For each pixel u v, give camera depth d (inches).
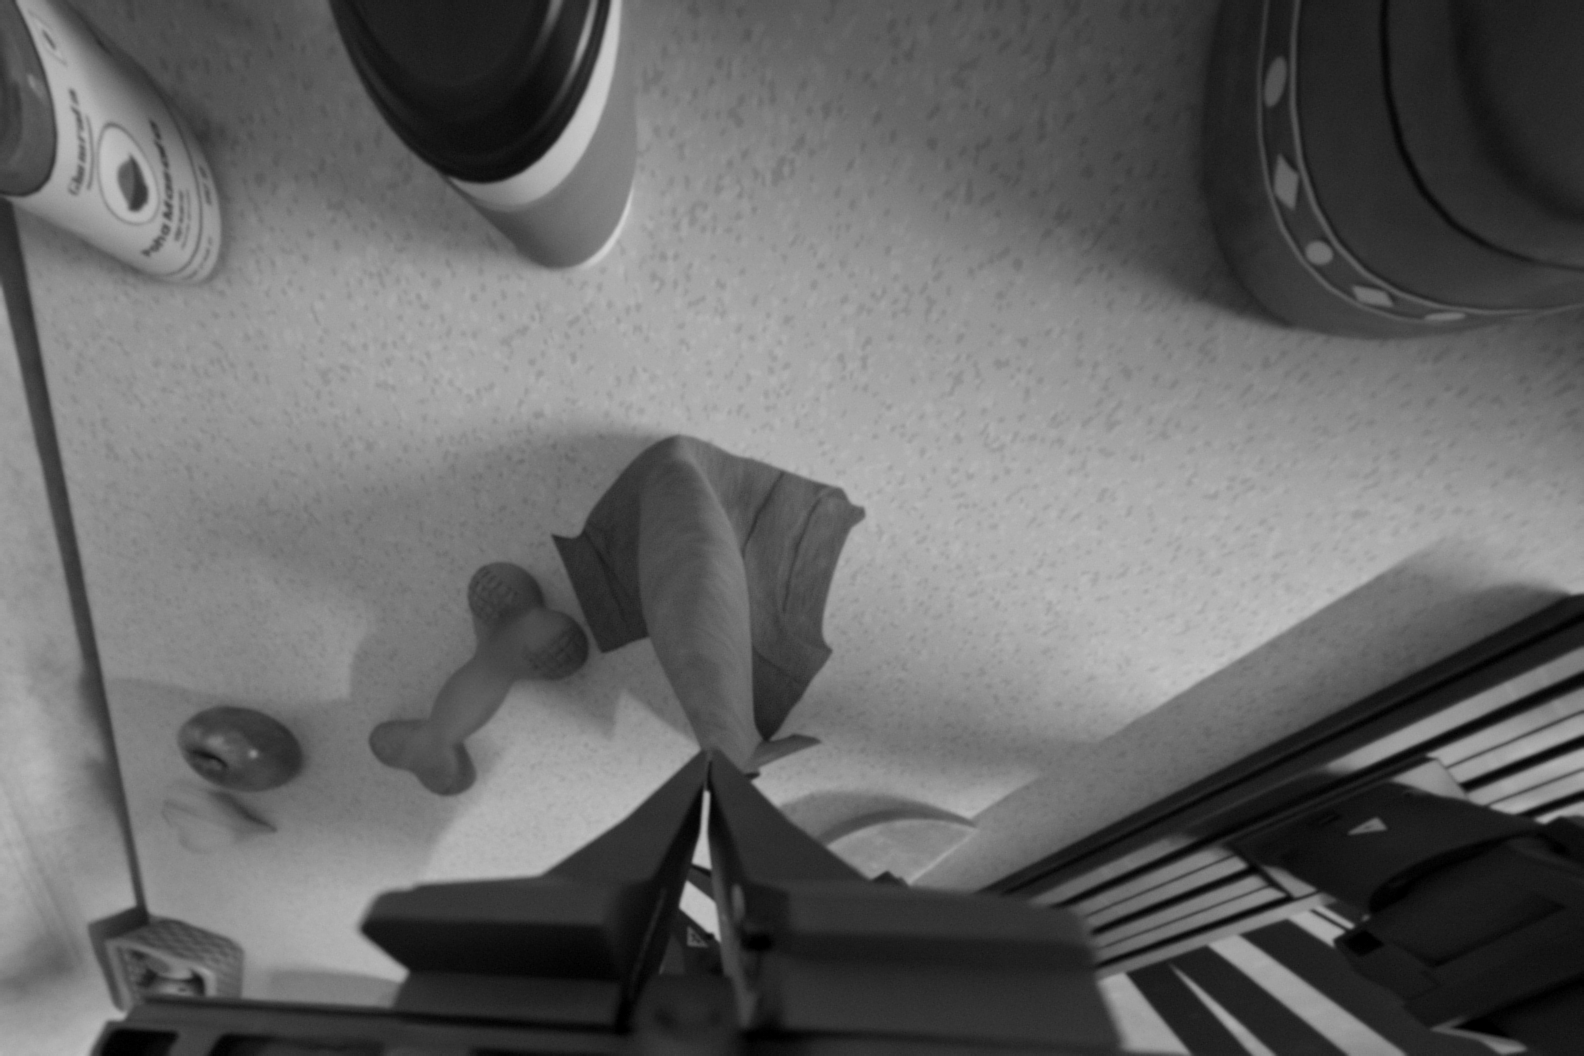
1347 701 10.02
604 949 2.25
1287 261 5.91
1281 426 7.61
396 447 9.29
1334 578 8.75
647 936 3.26
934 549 9.24
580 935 2.14
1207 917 12.65
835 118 6.33
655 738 12.72
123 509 10.69
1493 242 4.81
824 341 7.65
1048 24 5.73
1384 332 6.41
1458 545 8.24
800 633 10.51
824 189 6.70
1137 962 14.08
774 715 11.79
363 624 11.71
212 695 13.67
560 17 4.31
